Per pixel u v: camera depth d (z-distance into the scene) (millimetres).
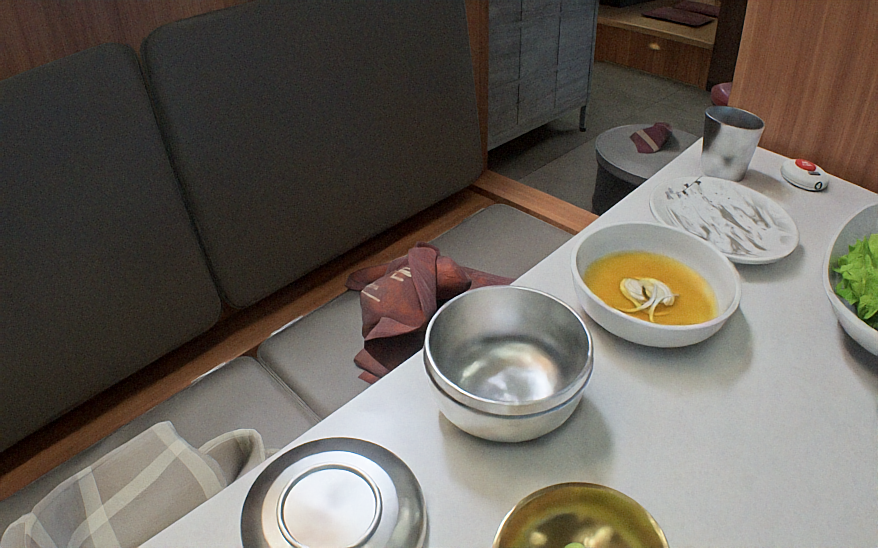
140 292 673
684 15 3246
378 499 276
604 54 3380
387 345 711
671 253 442
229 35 650
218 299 769
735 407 330
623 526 257
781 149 650
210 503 293
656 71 3165
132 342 683
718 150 556
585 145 2343
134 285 665
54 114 530
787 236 461
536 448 319
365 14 781
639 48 3173
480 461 314
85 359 639
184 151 663
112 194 609
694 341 354
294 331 815
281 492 280
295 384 736
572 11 1996
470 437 328
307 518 270
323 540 260
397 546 259
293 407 700
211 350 807
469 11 960
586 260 437
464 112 998
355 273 909
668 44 3016
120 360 677
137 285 668
